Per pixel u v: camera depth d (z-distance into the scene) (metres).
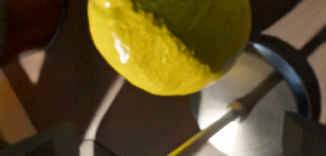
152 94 0.243
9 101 0.352
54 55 0.299
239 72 0.188
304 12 0.168
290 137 0.088
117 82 0.261
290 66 0.177
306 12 0.168
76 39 0.276
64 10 0.269
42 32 0.267
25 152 0.073
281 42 0.179
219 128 0.175
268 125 0.186
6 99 0.351
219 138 0.209
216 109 0.202
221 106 0.198
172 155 0.152
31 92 0.338
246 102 0.188
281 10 0.175
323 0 0.162
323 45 0.167
